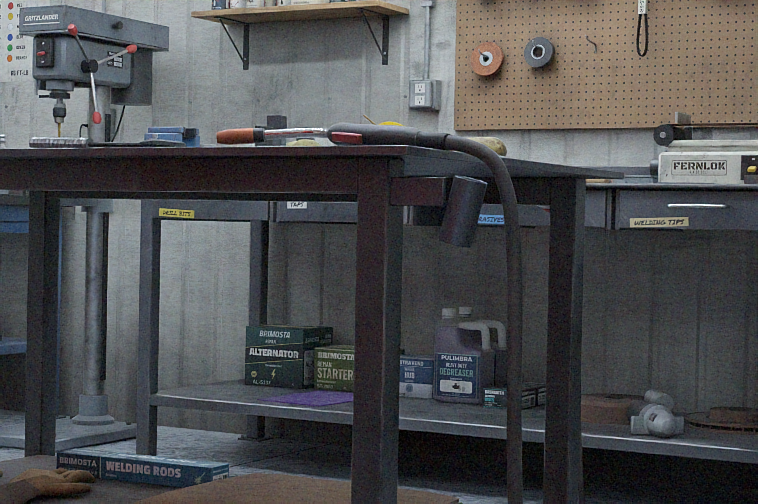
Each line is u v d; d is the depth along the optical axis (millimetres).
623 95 4735
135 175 2292
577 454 2726
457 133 5046
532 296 4915
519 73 4908
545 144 4891
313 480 2765
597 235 4805
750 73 4538
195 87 5573
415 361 4843
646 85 4698
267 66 5417
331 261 5289
